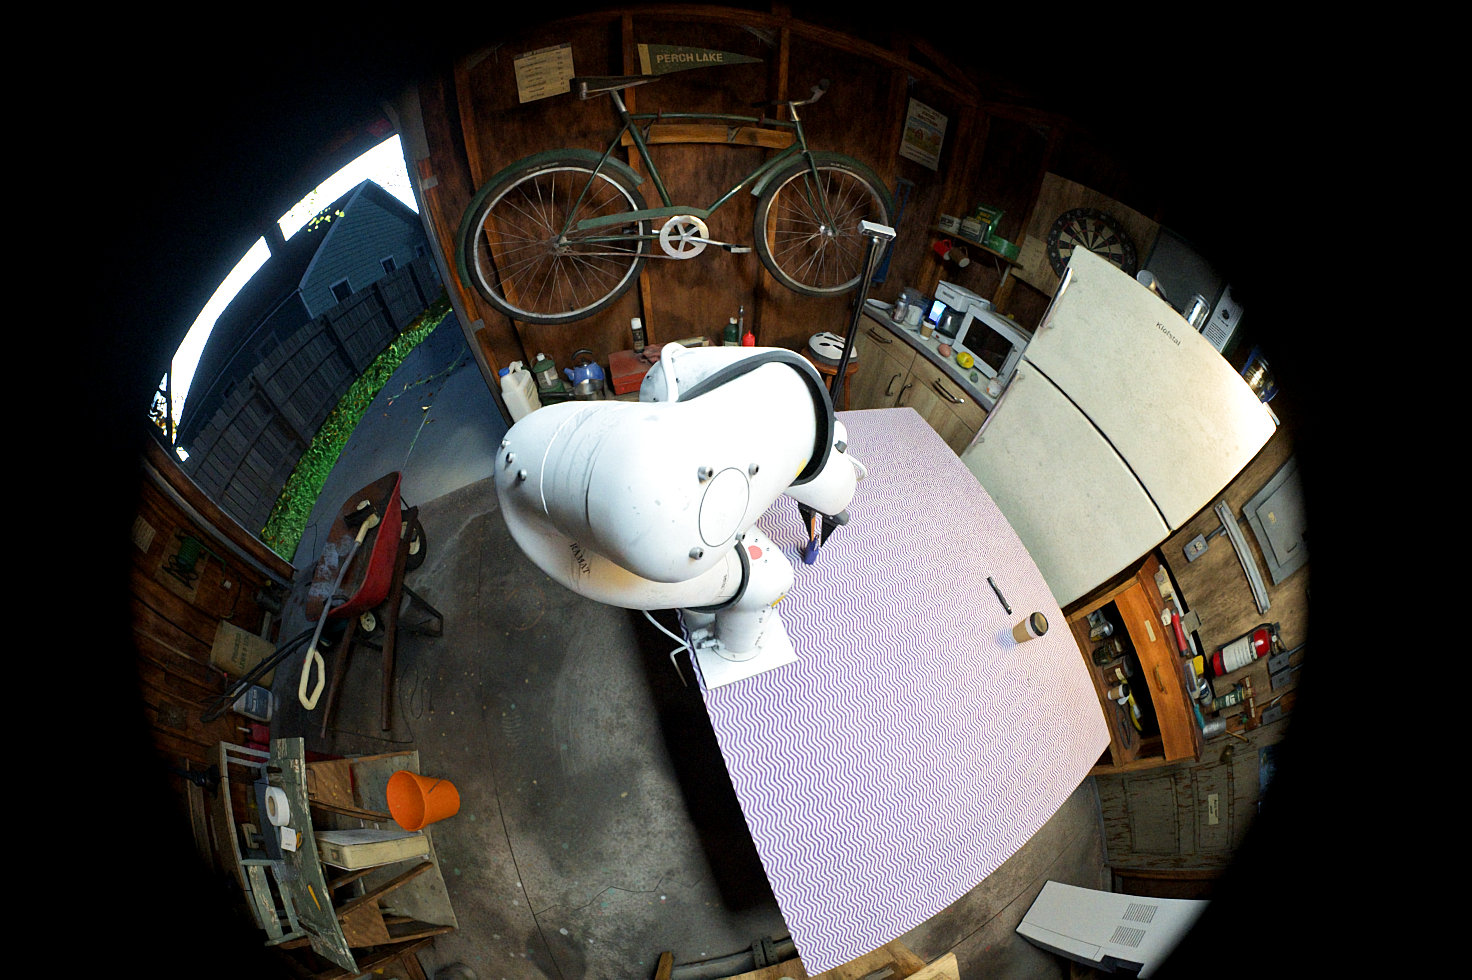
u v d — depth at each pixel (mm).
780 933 857
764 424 149
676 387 193
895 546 813
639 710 1308
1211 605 382
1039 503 795
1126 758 665
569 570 223
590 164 482
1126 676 735
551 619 1483
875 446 995
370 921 358
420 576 1576
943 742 585
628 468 116
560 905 881
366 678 1261
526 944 749
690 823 1099
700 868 1009
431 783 934
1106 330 341
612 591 237
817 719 622
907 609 732
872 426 1046
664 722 1288
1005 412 809
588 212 824
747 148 673
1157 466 353
